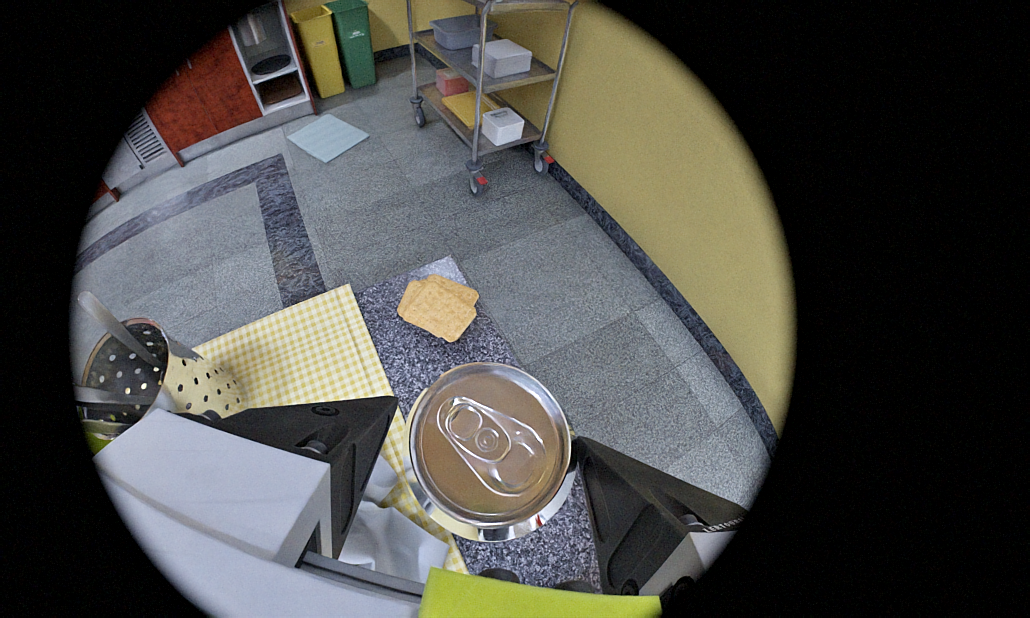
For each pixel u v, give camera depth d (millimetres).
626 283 1469
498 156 1918
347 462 72
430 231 1657
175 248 1704
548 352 1330
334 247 1635
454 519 94
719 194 986
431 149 1972
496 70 1308
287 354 387
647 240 1387
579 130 1481
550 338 1358
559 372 1289
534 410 108
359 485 85
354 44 2105
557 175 1774
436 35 1522
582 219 1659
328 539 65
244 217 1777
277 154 2042
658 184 1214
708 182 1007
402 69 2531
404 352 383
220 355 388
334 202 1788
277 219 1751
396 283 428
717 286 1138
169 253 1689
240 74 1780
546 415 107
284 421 77
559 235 1613
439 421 112
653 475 85
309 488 52
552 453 101
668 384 1242
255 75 1935
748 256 968
